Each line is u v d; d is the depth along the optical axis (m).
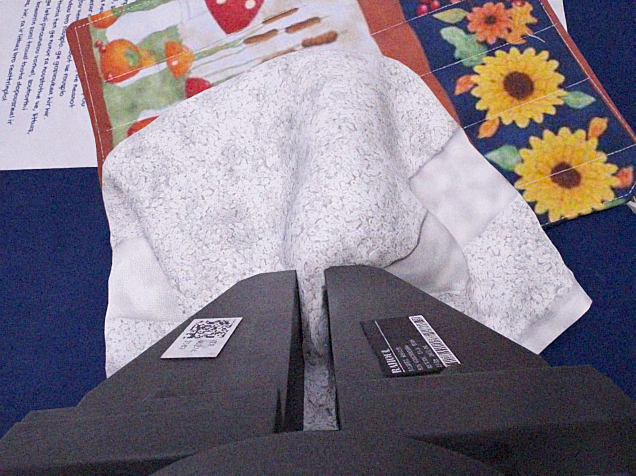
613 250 0.212
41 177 0.257
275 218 0.200
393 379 0.068
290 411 0.083
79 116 0.265
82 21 0.278
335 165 0.153
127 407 0.067
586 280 0.210
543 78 0.232
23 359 0.230
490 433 0.056
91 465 0.057
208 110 0.209
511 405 0.060
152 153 0.200
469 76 0.236
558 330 0.196
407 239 0.155
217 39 0.264
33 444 0.060
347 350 0.091
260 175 0.205
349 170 0.151
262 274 0.138
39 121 0.268
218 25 0.264
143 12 0.271
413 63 0.243
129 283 0.199
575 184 0.217
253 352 0.093
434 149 0.207
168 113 0.211
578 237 0.215
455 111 0.232
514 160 0.221
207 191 0.200
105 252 0.240
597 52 0.240
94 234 0.244
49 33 0.285
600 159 0.221
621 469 0.057
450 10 0.249
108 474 0.057
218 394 0.068
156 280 0.202
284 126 0.202
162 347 0.099
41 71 0.278
